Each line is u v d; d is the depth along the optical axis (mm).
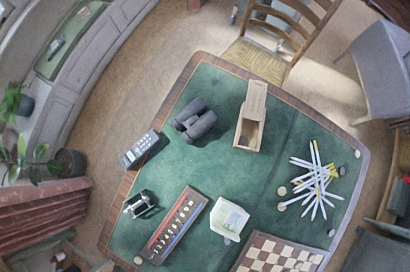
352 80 1359
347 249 1140
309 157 541
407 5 1019
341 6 1521
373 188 1215
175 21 1424
